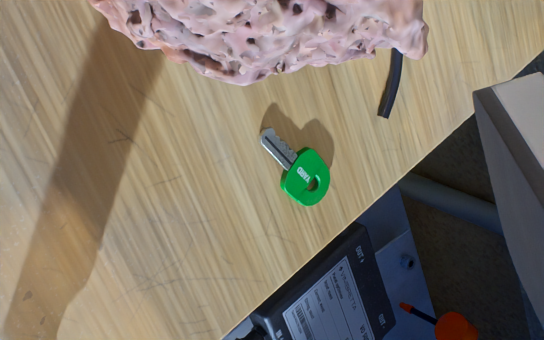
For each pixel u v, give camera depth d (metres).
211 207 0.452
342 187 0.506
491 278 1.074
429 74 0.525
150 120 0.416
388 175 0.527
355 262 0.885
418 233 1.128
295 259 0.499
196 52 0.322
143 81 0.408
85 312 0.423
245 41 0.309
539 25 0.578
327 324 0.885
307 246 0.502
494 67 0.561
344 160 0.502
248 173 0.461
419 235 1.129
